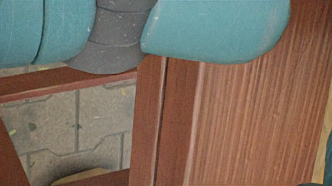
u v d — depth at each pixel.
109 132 1.388
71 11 0.146
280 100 0.258
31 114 1.276
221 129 0.251
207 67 0.232
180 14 0.158
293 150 0.278
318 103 0.270
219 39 0.163
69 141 1.352
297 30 0.244
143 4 0.154
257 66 0.243
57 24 0.145
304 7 0.240
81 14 0.147
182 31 0.160
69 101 1.303
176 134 0.257
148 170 0.308
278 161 0.277
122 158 1.442
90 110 1.337
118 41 0.161
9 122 1.262
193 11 0.158
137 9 0.154
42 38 0.147
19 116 1.266
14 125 1.270
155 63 0.282
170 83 0.254
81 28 0.150
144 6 0.154
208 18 0.160
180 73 0.245
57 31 0.147
